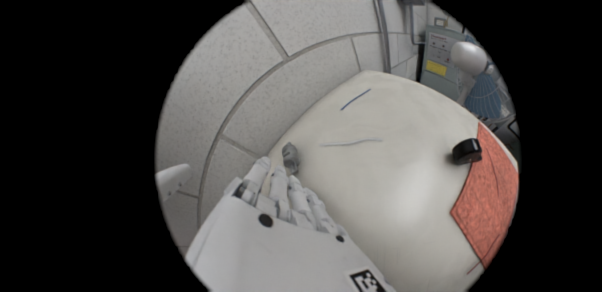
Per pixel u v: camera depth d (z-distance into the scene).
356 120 0.171
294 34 0.079
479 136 0.065
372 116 0.164
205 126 0.067
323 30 0.097
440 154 0.102
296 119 0.230
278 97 0.162
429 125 0.123
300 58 0.130
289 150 0.157
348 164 0.145
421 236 0.074
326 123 0.190
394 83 0.187
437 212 0.078
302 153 0.179
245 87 0.098
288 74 0.142
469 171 0.068
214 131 0.088
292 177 0.108
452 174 0.084
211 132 0.083
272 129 0.197
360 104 0.184
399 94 0.167
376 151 0.139
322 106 0.218
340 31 0.114
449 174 0.087
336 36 0.123
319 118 0.202
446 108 0.118
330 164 0.153
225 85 0.065
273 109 0.171
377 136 0.147
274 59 0.099
